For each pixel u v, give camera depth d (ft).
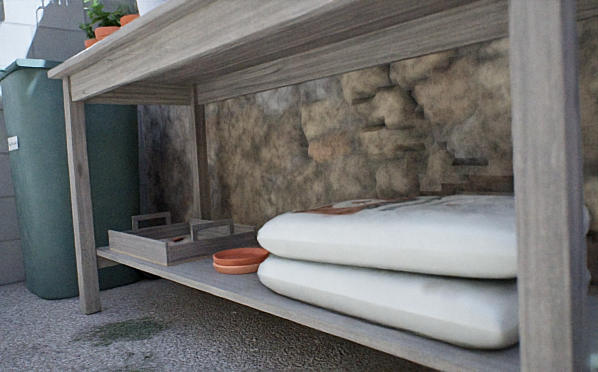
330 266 2.985
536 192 1.678
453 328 2.291
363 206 3.187
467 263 2.301
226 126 6.652
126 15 4.844
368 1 3.357
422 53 3.858
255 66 5.496
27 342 4.794
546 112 1.634
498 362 2.161
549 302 1.674
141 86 6.055
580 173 1.695
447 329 2.317
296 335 4.572
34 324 5.335
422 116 4.428
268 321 5.001
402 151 4.602
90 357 4.330
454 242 2.335
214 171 7.041
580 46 3.343
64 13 7.819
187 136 7.466
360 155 4.956
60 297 6.252
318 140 5.354
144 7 3.898
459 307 2.268
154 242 4.662
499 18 3.377
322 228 2.937
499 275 2.238
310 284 3.021
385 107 4.599
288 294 3.211
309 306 3.104
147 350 4.418
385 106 4.598
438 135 4.261
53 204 6.153
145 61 3.979
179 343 4.544
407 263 2.535
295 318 3.006
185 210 7.719
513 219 2.312
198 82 6.463
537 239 1.688
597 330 2.453
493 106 3.810
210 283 3.819
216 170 6.919
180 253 4.597
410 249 2.501
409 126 4.531
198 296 6.064
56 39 7.737
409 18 3.863
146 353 4.348
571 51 1.649
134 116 6.865
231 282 3.812
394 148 4.587
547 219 1.658
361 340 2.603
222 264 4.086
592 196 3.326
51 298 6.249
